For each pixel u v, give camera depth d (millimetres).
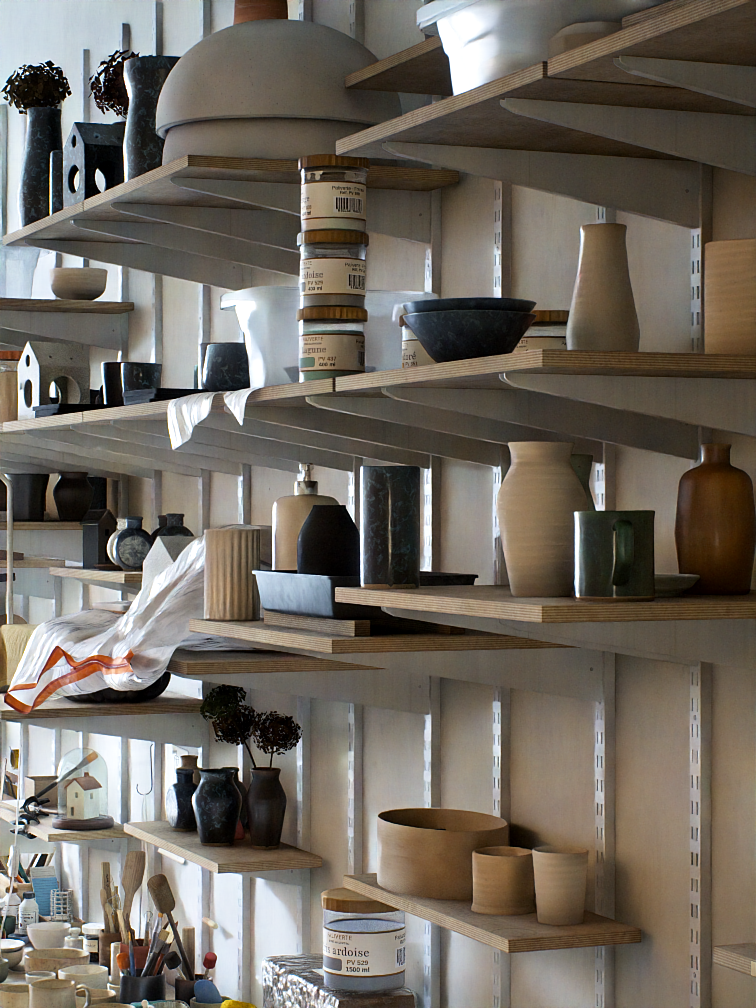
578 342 2873
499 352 2754
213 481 4691
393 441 3375
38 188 4357
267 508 4400
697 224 2913
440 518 3671
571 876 3061
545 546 2538
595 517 2423
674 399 2534
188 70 3543
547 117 2475
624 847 3120
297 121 3489
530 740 3379
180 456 4440
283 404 3223
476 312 2711
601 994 3145
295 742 4114
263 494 4421
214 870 4029
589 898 3211
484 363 2471
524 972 3395
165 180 3545
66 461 4935
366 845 3949
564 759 3280
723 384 2558
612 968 3143
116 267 5326
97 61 5474
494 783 3453
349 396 2985
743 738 2844
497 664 3084
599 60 2251
